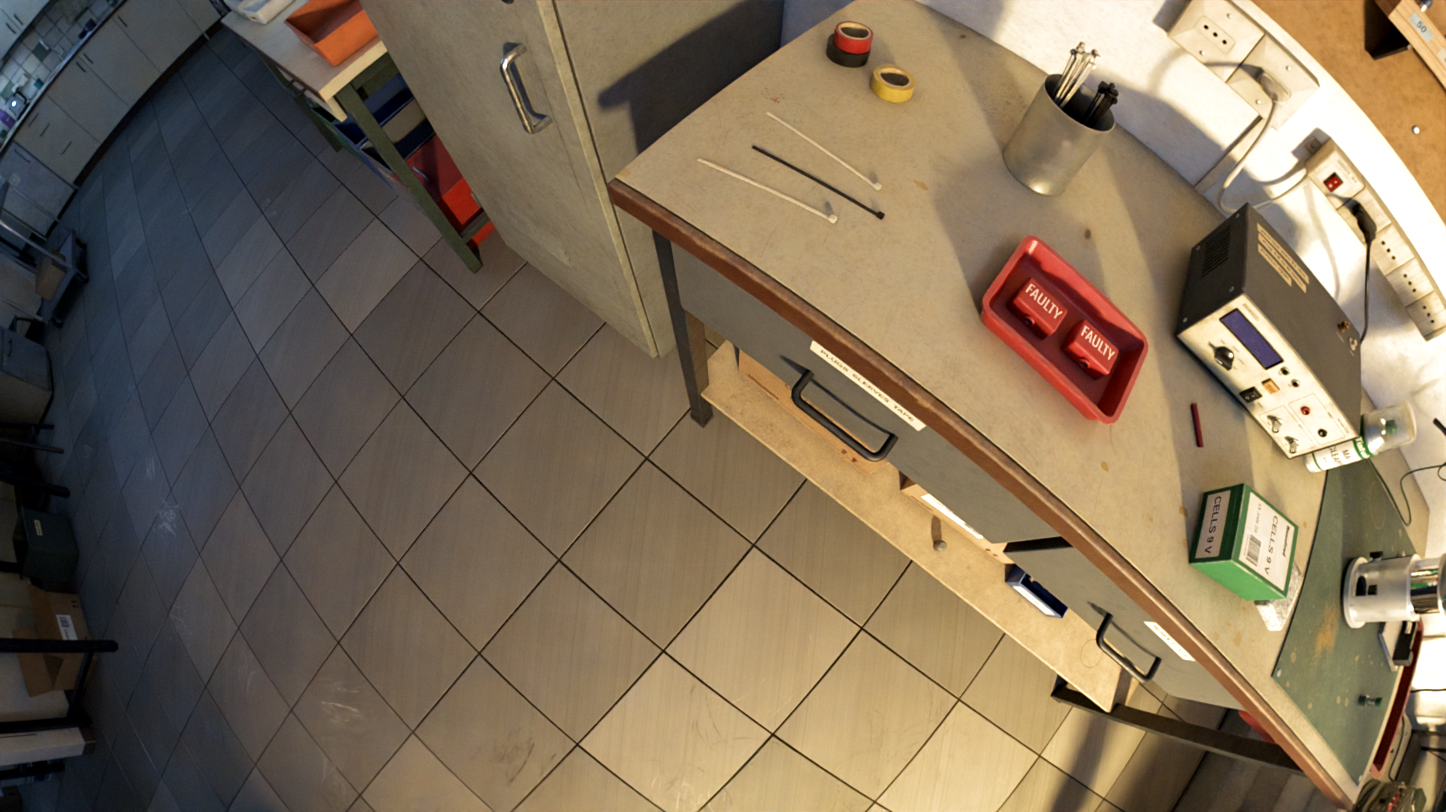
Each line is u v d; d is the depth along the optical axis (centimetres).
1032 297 38.9
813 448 104.1
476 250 149.5
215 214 166.2
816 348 48.7
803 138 47.0
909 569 120.6
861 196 44.9
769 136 47.2
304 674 112.9
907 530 98.9
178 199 173.6
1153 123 45.4
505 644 117.2
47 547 102.0
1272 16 22.5
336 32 65.2
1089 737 103.8
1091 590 45.0
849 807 103.5
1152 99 43.0
